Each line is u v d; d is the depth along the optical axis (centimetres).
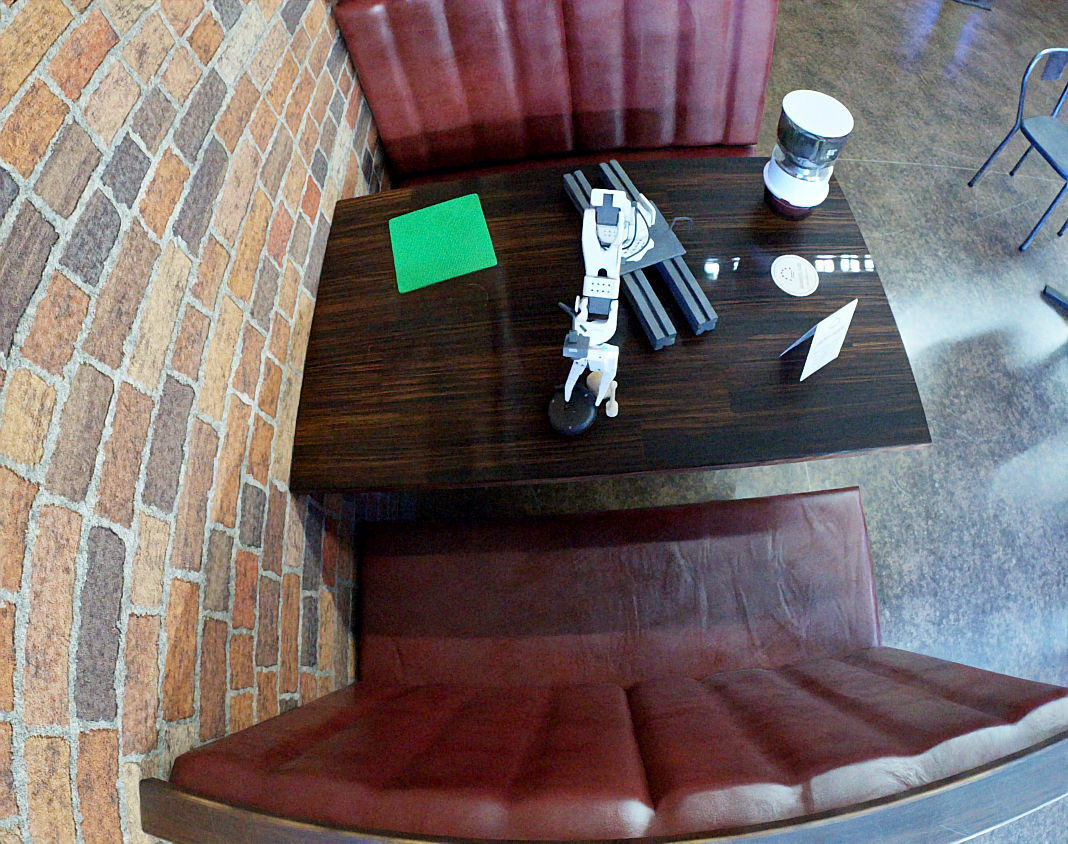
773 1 107.1
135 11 51.9
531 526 118.4
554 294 103.9
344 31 118.1
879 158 200.6
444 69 130.1
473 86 135.1
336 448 98.2
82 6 42.4
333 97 121.6
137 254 59.8
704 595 107.3
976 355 160.6
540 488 168.2
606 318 100.3
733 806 43.9
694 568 109.7
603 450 90.9
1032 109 205.6
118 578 53.2
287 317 100.8
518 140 151.8
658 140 149.8
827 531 107.4
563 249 107.7
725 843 39.1
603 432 92.1
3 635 35.5
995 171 190.9
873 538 145.6
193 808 45.9
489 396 97.7
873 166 199.2
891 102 214.5
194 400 71.8
